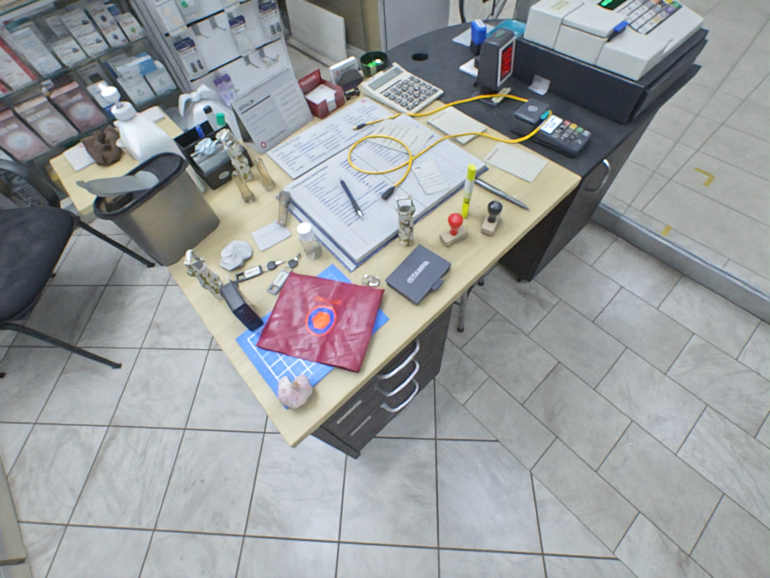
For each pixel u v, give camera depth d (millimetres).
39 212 1282
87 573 1112
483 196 802
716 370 1287
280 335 648
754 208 1644
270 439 1279
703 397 1244
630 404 1250
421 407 1299
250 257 762
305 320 666
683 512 1081
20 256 1177
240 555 1108
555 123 862
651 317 1409
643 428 1208
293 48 2741
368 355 630
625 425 1217
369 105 1000
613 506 1102
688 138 1913
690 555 1030
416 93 993
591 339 1381
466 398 1304
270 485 1203
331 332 641
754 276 1467
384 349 633
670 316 1405
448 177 815
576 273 1537
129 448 1298
